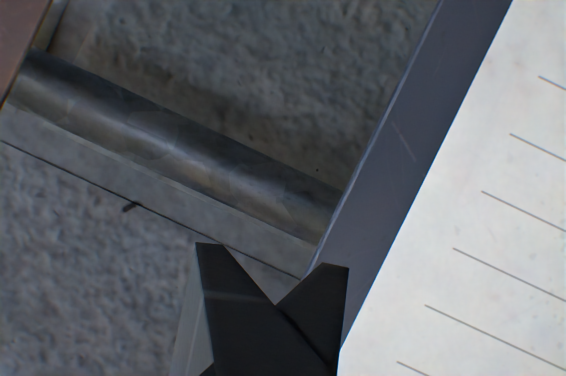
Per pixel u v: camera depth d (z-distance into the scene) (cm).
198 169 55.7
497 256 34.6
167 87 62.4
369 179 34.2
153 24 62.1
